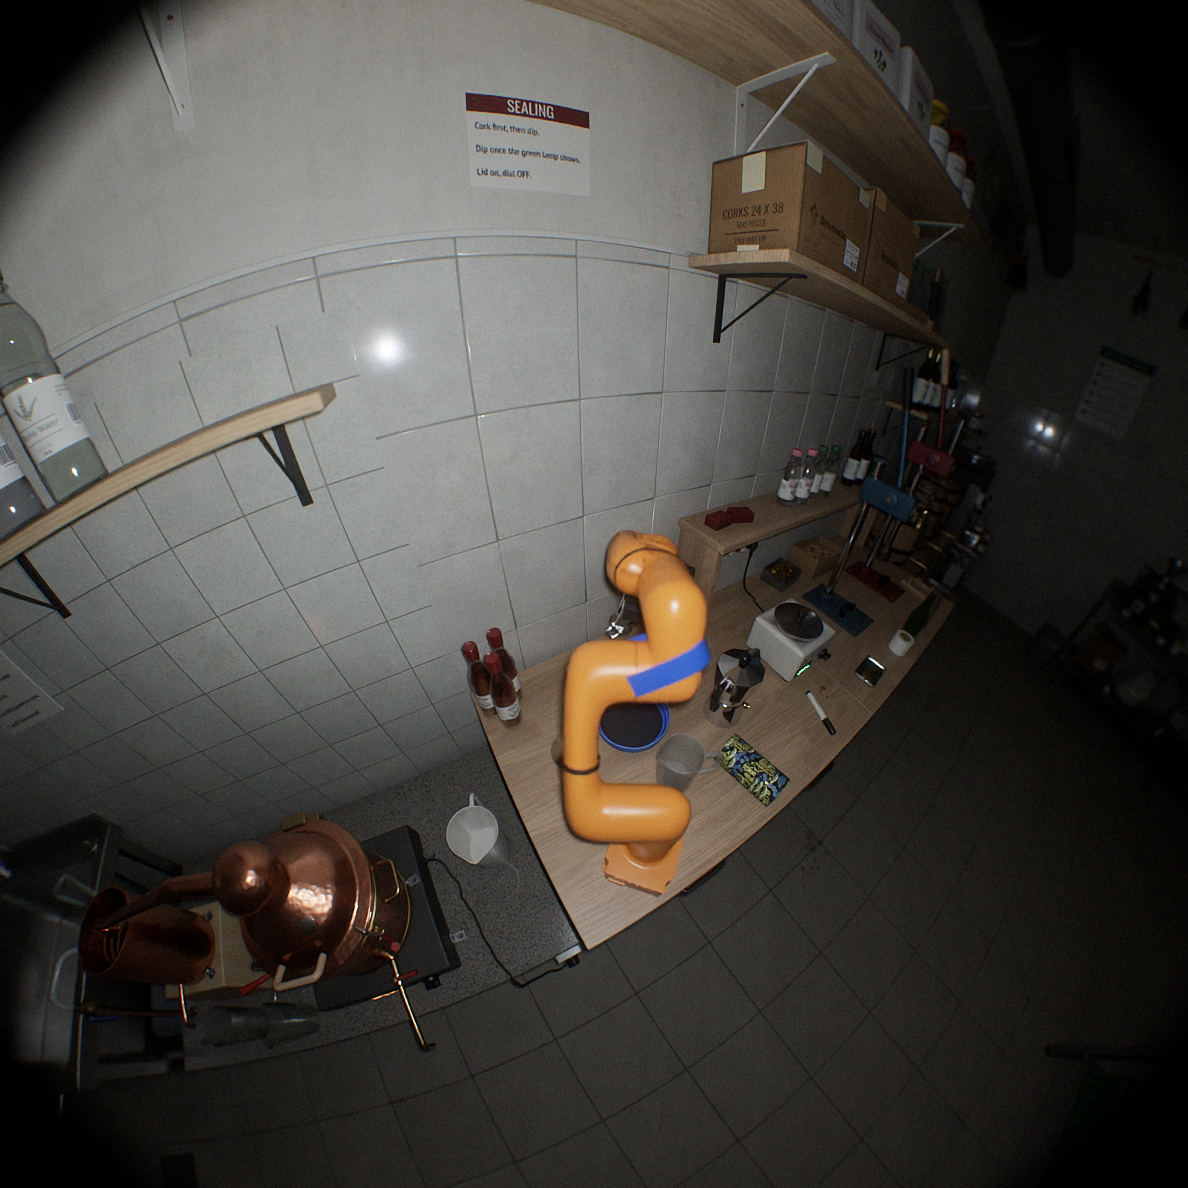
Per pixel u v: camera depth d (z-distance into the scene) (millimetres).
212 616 467
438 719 926
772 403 880
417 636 744
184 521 371
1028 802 1181
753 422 888
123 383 226
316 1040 411
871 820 1328
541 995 922
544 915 712
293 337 340
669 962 1007
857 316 753
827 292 545
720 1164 442
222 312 267
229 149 146
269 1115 393
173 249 181
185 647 455
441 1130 519
